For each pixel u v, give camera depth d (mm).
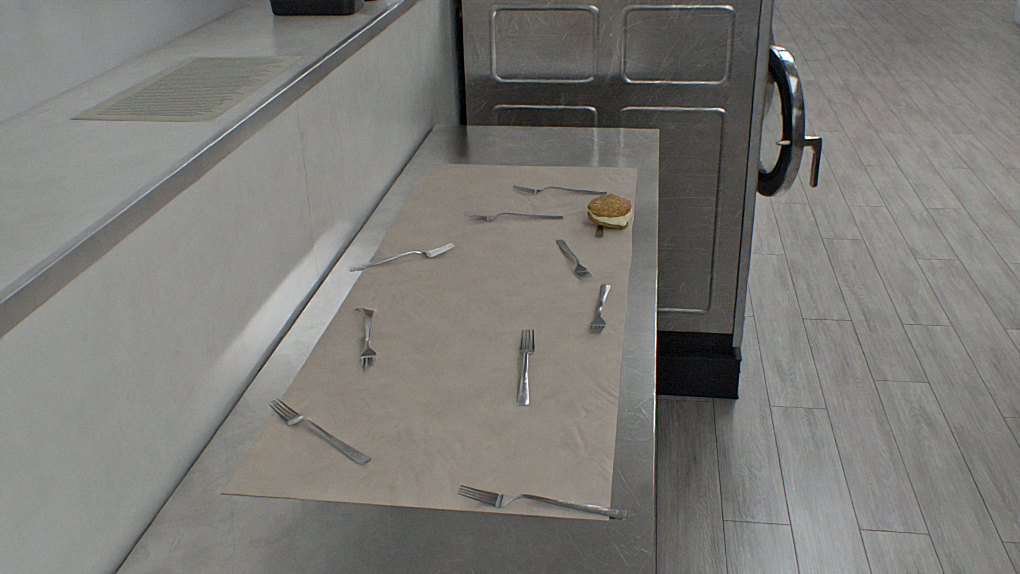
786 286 3988
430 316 1657
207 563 1123
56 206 1114
